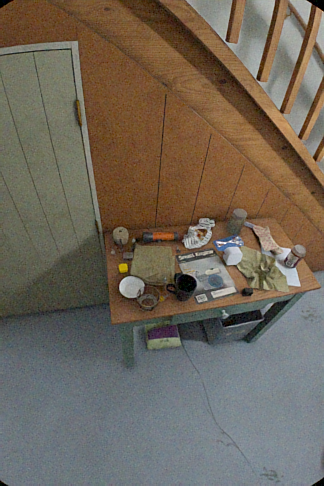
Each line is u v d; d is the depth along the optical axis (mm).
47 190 1021
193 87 869
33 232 1179
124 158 983
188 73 828
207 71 833
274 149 1148
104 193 1093
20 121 789
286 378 1570
